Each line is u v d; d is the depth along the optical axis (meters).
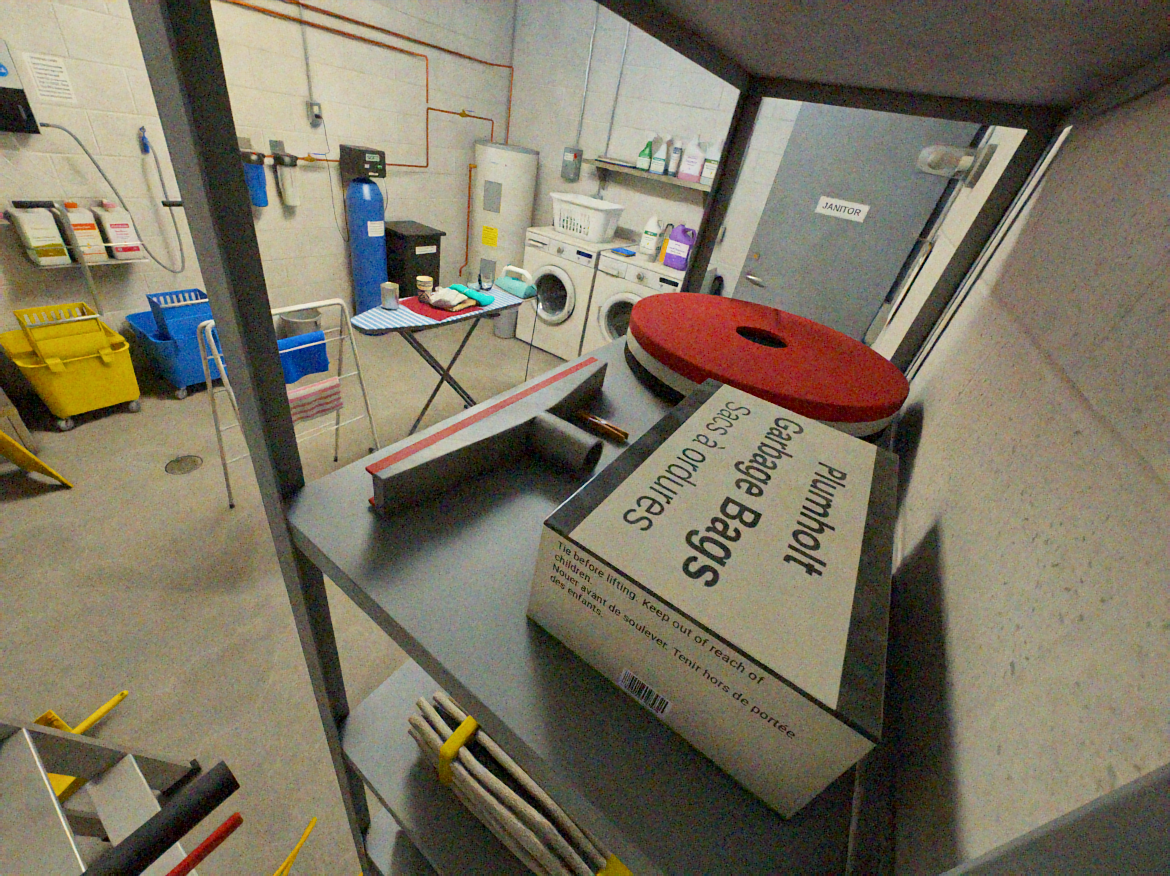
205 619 1.631
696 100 3.358
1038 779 0.175
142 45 0.218
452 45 3.567
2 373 2.360
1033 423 0.318
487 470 0.455
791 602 0.254
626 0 0.469
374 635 1.682
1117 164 0.407
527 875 0.519
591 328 3.665
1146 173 0.344
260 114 2.772
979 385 0.463
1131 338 0.259
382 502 0.374
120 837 0.950
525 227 4.200
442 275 4.477
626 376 0.697
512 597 0.341
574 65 3.771
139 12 0.208
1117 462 0.220
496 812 0.503
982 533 0.309
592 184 4.055
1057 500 0.250
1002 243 0.679
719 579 0.259
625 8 0.473
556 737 0.268
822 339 0.771
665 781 0.258
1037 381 0.344
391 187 3.657
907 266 2.899
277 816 1.228
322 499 0.392
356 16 2.962
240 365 0.296
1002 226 0.681
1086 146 0.522
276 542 0.400
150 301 2.445
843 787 0.271
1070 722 0.174
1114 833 0.099
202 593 1.709
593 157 3.961
